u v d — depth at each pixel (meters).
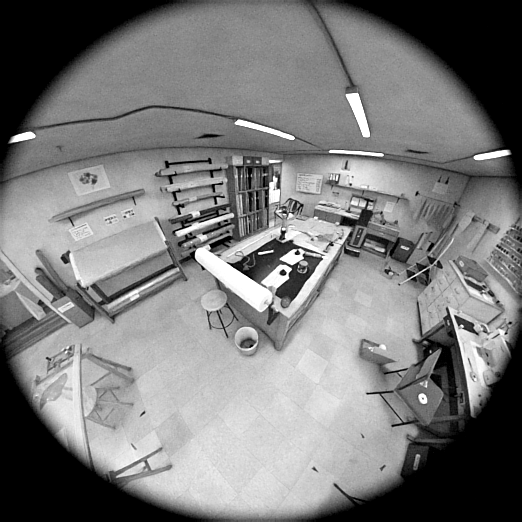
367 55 0.270
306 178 4.118
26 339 1.044
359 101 0.593
